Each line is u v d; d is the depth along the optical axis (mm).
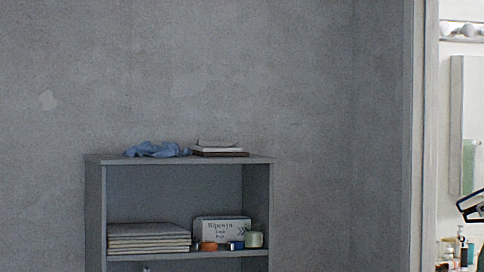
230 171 4488
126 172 4331
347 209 4720
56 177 4261
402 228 4223
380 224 4438
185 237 4096
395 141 4309
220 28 4482
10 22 4174
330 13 4658
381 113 4430
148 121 4387
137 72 4364
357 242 4653
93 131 4308
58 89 4252
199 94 4460
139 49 4363
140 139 4378
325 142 4671
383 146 4413
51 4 4229
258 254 4194
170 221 4404
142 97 4375
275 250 4606
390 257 4350
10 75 4182
